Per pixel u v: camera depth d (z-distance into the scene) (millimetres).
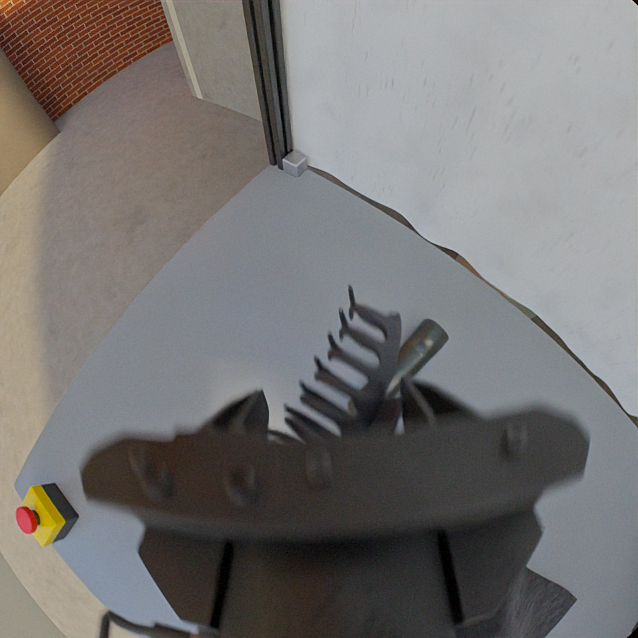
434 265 397
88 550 272
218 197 1416
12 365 1152
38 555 822
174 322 377
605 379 330
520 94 166
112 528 288
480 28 142
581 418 321
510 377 346
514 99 174
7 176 1569
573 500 282
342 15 200
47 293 1281
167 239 1347
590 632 174
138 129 1664
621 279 217
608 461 294
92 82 1923
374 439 54
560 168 194
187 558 58
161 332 373
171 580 52
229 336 371
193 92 1707
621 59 79
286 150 429
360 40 216
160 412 341
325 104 328
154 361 361
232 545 67
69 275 1309
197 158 1518
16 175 1650
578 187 189
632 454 290
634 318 225
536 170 218
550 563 253
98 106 1862
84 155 1628
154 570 54
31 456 312
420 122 272
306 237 412
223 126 1605
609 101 112
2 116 1191
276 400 346
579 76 119
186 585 51
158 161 1532
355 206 428
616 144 131
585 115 139
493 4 116
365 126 318
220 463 53
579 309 297
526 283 338
